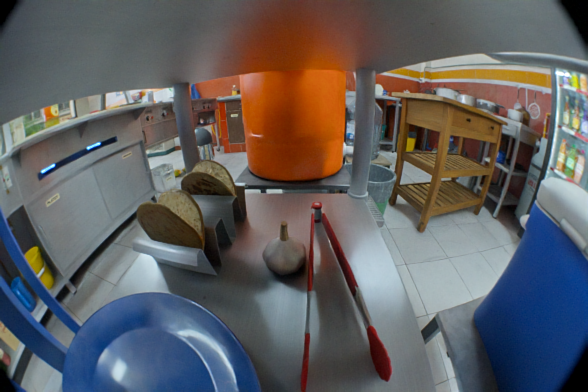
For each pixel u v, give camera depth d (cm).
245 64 23.2
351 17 8.5
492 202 133.8
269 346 13.4
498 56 7.0
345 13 8.0
